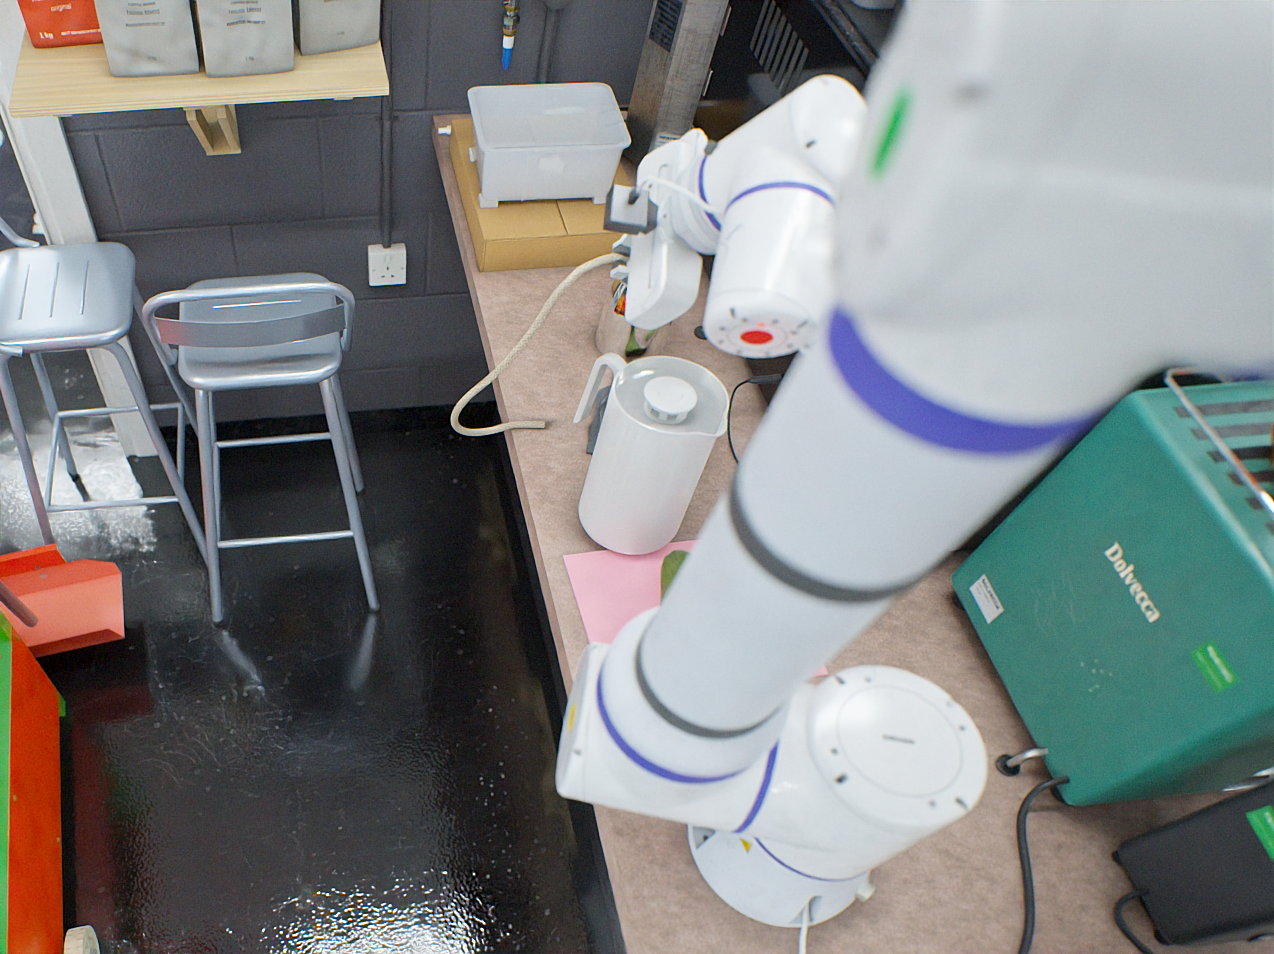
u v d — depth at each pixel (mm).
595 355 1421
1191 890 901
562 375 1397
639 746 718
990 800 1034
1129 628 900
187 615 2240
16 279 1760
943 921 963
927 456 368
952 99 266
